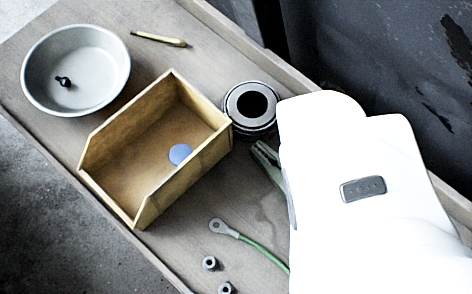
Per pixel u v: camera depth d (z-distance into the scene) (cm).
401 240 21.3
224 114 60.0
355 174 24.1
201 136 67.0
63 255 148.0
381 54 58.2
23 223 151.7
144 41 73.0
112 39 68.9
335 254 22.4
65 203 154.1
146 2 75.7
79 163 61.3
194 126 67.5
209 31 73.6
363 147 24.3
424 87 57.2
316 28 65.6
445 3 42.0
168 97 66.0
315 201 24.0
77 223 151.7
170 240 61.9
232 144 65.4
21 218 152.3
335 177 24.1
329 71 74.0
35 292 144.0
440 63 50.4
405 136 24.5
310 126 29.4
